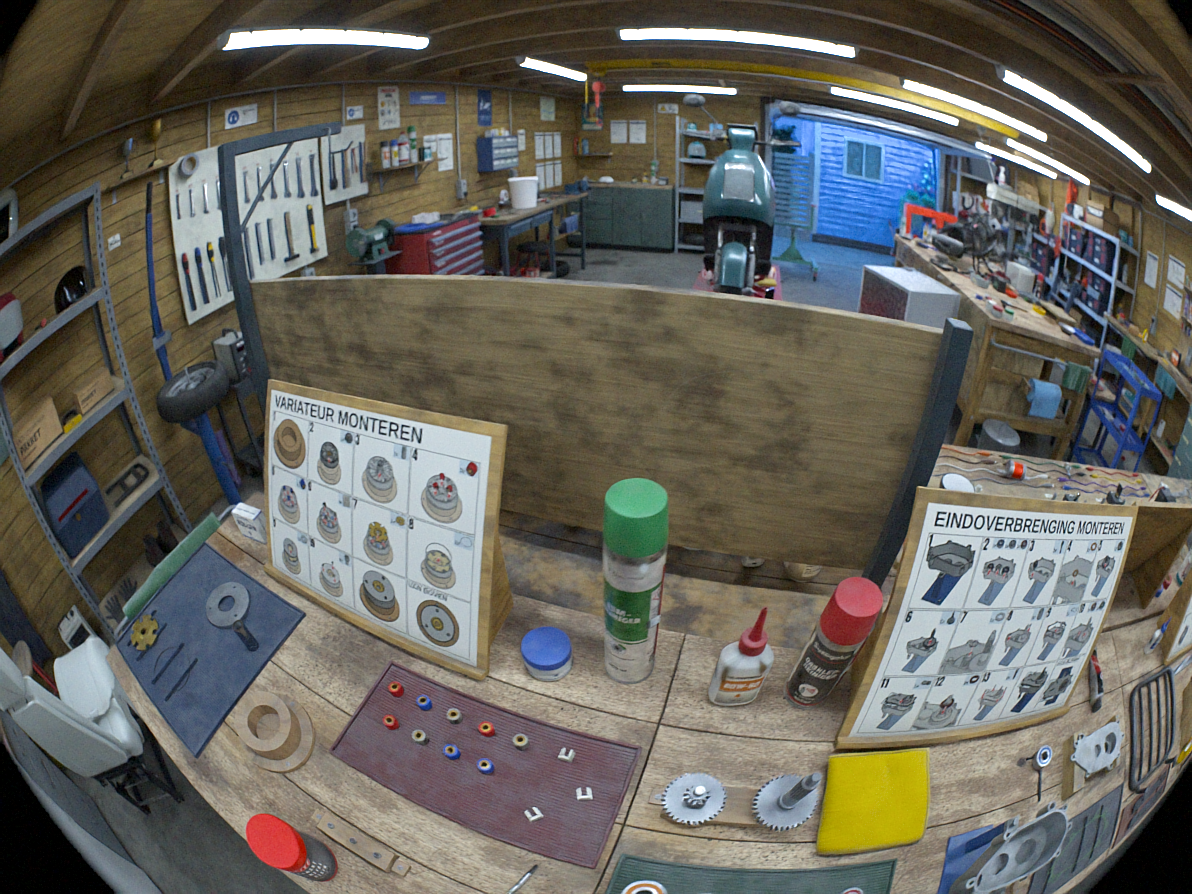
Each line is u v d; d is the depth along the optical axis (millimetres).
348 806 364
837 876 272
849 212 7083
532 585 759
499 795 419
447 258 3267
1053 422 2053
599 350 614
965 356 439
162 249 1540
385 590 608
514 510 792
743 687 497
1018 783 268
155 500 1649
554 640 585
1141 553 406
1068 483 794
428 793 407
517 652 613
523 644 578
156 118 1200
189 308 1771
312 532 648
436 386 722
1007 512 398
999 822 228
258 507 837
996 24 949
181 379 1613
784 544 665
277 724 436
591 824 389
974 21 1054
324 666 551
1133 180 1460
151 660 439
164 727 343
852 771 386
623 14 2075
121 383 1250
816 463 593
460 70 3554
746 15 1897
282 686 501
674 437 639
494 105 4252
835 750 441
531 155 5210
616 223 6258
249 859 550
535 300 608
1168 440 1629
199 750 340
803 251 6790
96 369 1238
